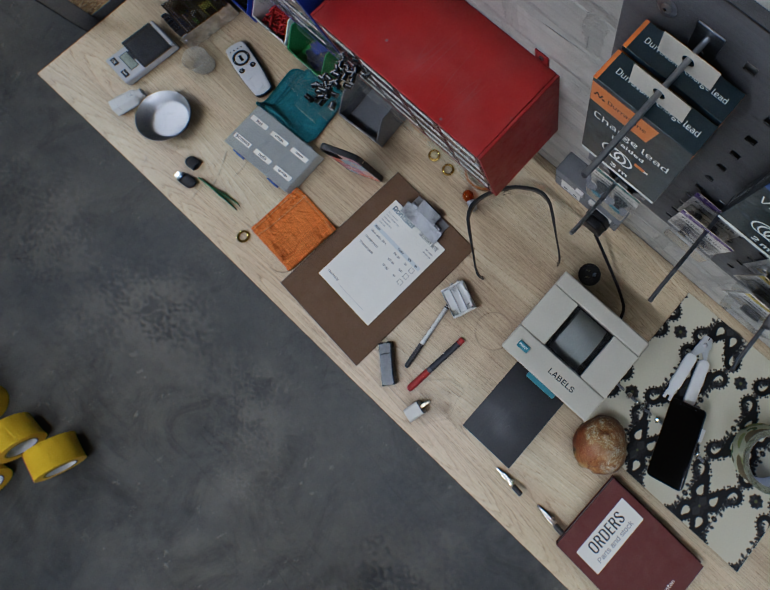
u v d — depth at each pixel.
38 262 1.881
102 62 1.065
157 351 1.818
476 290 0.972
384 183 1.014
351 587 1.669
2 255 1.886
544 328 0.839
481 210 1.004
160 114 1.031
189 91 1.053
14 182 1.942
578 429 0.899
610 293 0.972
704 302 0.969
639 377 0.939
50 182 1.942
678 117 0.353
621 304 0.968
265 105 1.017
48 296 1.856
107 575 1.677
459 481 0.905
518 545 1.695
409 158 1.025
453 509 1.717
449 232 0.992
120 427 1.767
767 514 0.892
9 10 2.087
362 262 0.979
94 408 1.779
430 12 0.650
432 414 0.927
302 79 1.049
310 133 1.023
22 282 1.866
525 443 0.869
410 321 0.960
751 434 0.876
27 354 1.816
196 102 1.048
